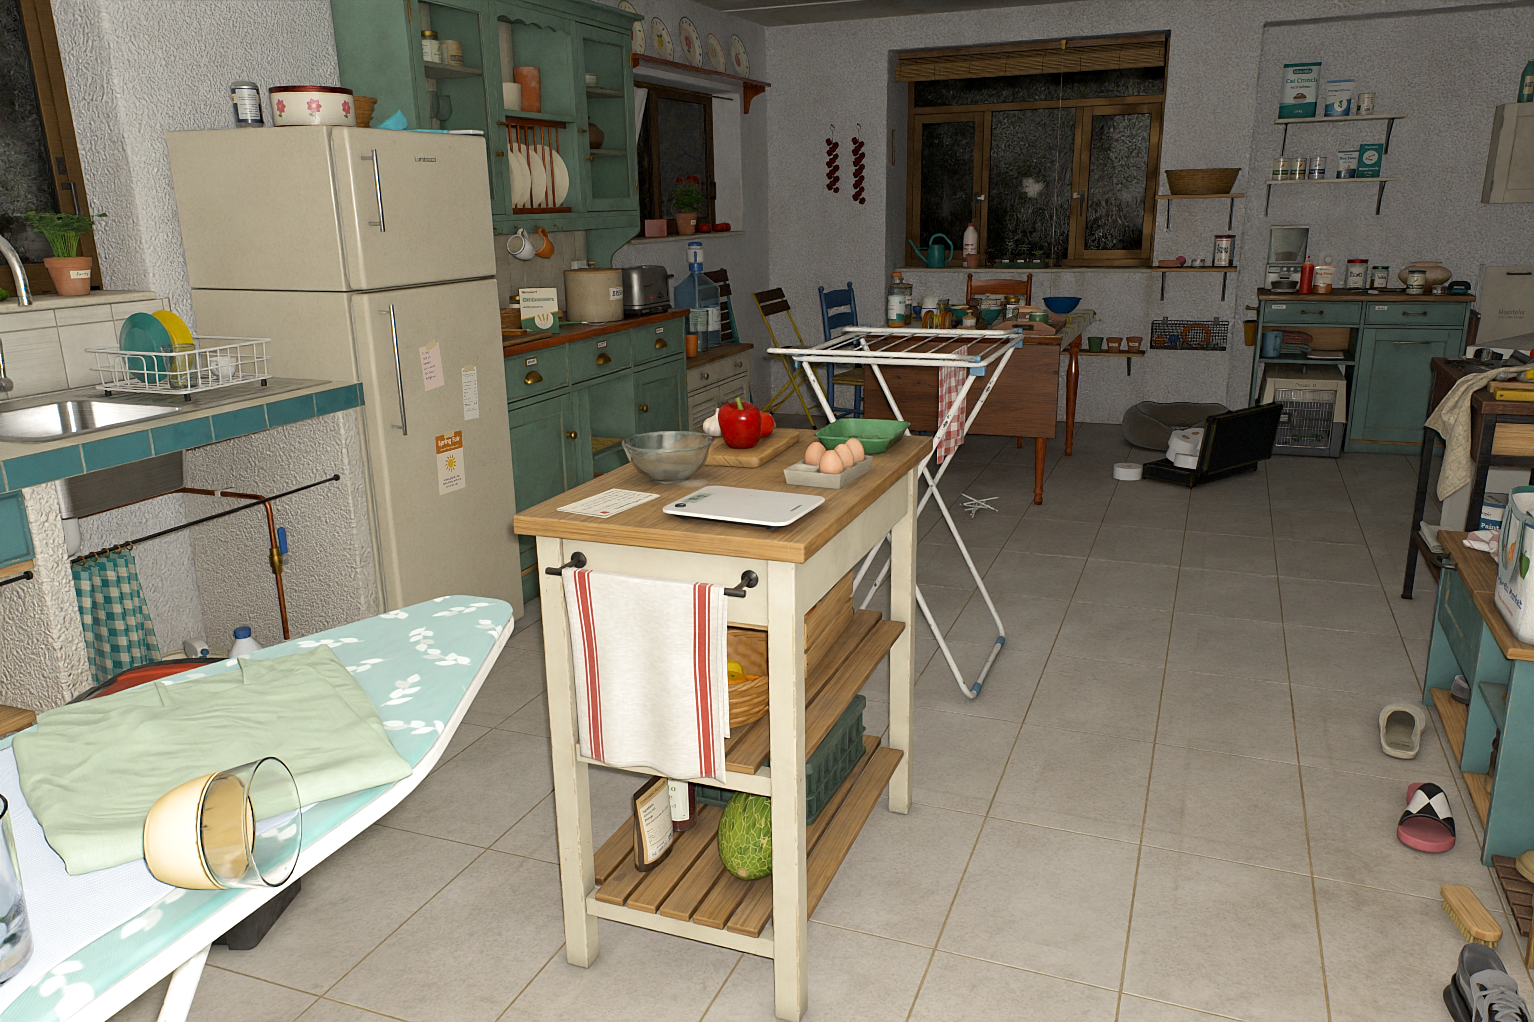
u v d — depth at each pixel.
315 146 2.873
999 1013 1.963
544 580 1.903
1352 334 6.132
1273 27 6.066
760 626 1.804
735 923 1.949
